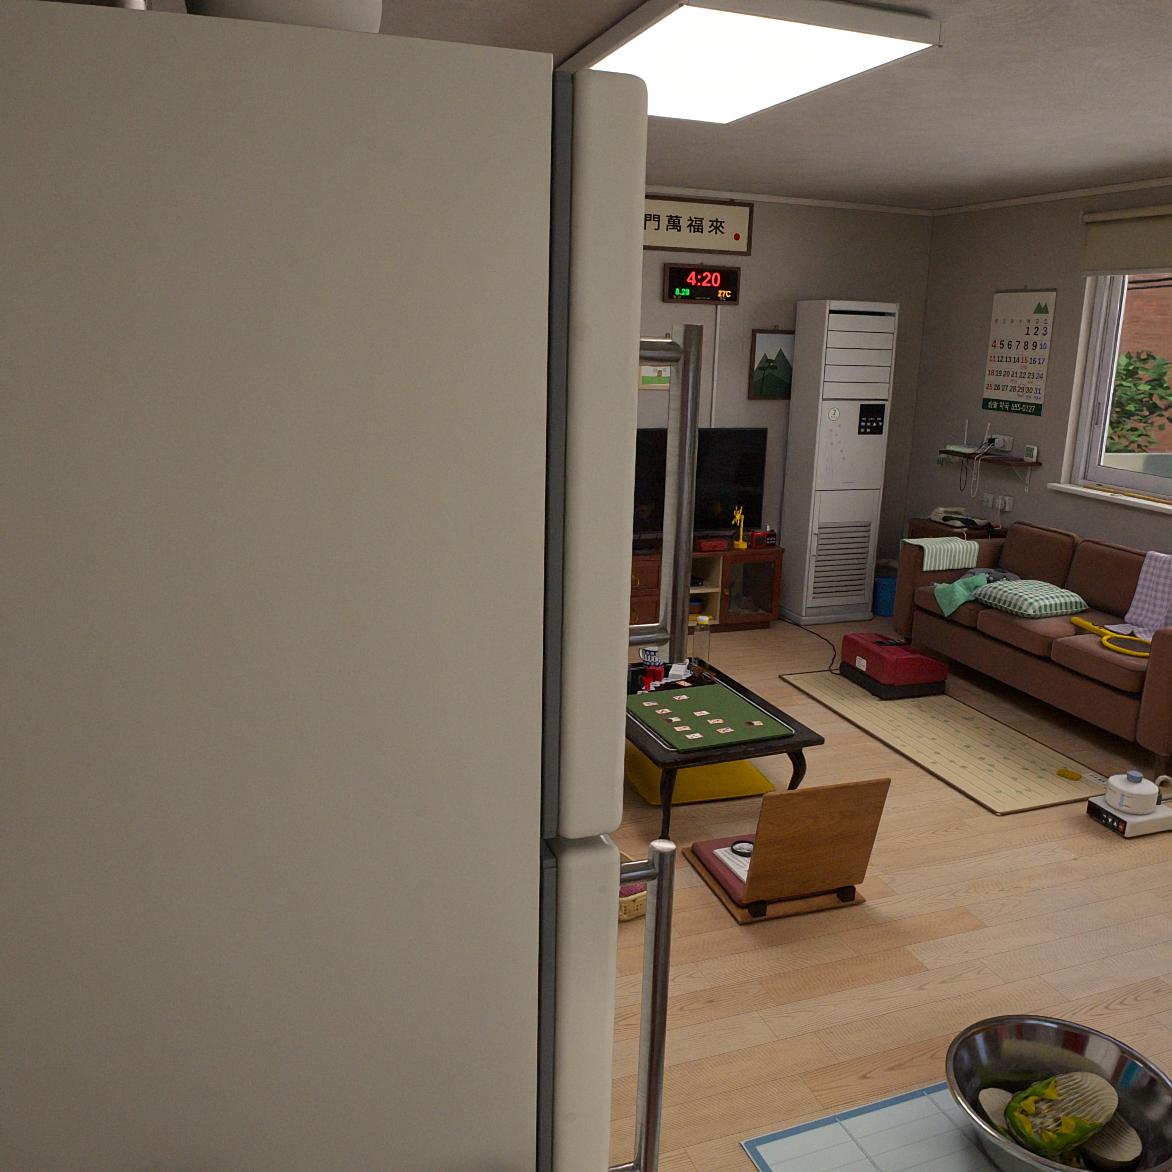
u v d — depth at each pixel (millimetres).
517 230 603
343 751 645
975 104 3125
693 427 712
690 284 5287
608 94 602
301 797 643
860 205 5523
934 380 5806
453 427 619
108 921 620
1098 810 3370
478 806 687
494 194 593
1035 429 5093
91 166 520
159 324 550
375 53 553
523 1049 749
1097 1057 2088
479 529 640
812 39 2298
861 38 2274
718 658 5036
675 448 715
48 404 540
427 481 621
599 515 667
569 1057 766
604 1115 793
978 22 2313
